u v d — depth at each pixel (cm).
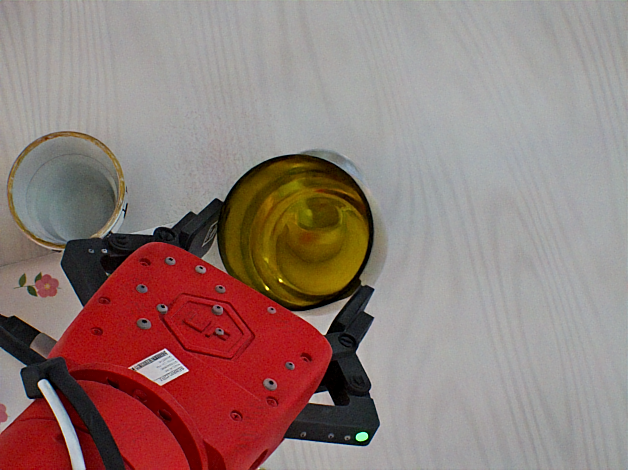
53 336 94.6
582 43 99.6
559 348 95.8
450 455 94.3
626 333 96.1
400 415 94.6
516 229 97.1
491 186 97.5
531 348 95.7
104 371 51.6
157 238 62.6
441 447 94.3
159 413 51.7
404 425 94.5
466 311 96.0
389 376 95.0
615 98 99.0
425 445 94.3
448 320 95.8
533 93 98.8
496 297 96.2
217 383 54.2
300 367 56.9
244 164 97.1
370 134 97.8
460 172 97.6
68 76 97.8
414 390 94.9
